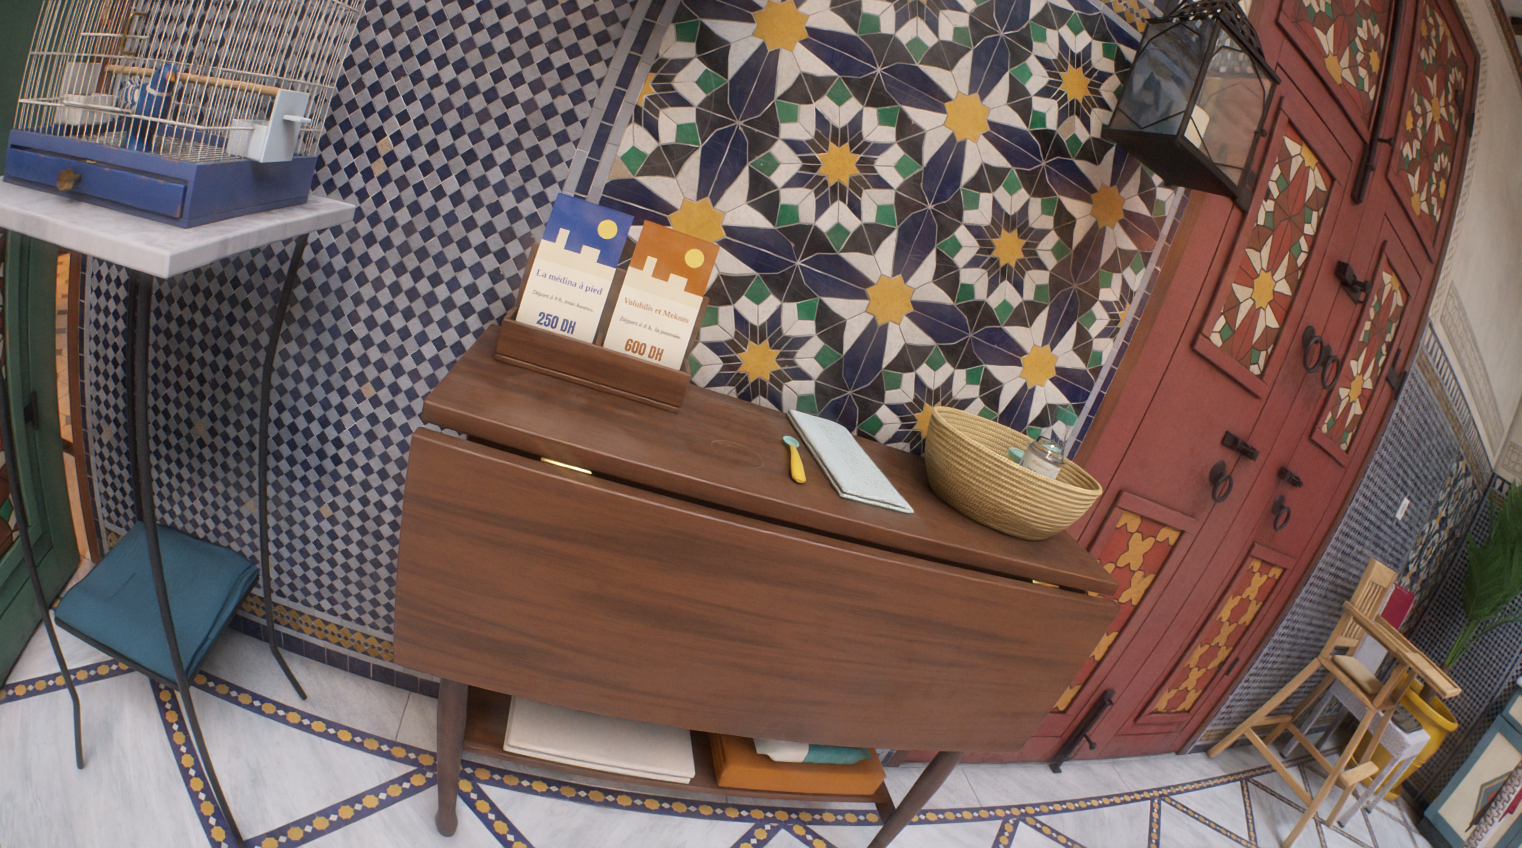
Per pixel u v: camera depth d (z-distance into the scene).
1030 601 0.761
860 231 0.879
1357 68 0.919
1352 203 1.065
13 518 0.474
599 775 0.875
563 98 0.717
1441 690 1.127
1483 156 1.127
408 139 0.684
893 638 0.730
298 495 0.833
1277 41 0.867
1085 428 1.108
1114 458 1.165
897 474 0.883
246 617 0.886
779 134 0.800
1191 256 1.022
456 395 0.564
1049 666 0.828
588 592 0.617
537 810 0.935
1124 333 1.045
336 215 0.581
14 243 0.381
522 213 0.767
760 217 0.842
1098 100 0.860
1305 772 1.935
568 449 0.579
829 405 0.978
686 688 0.695
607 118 0.742
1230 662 1.631
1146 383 1.111
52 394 0.577
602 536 0.595
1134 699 1.560
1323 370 1.192
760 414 0.886
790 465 0.753
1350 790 1.534
